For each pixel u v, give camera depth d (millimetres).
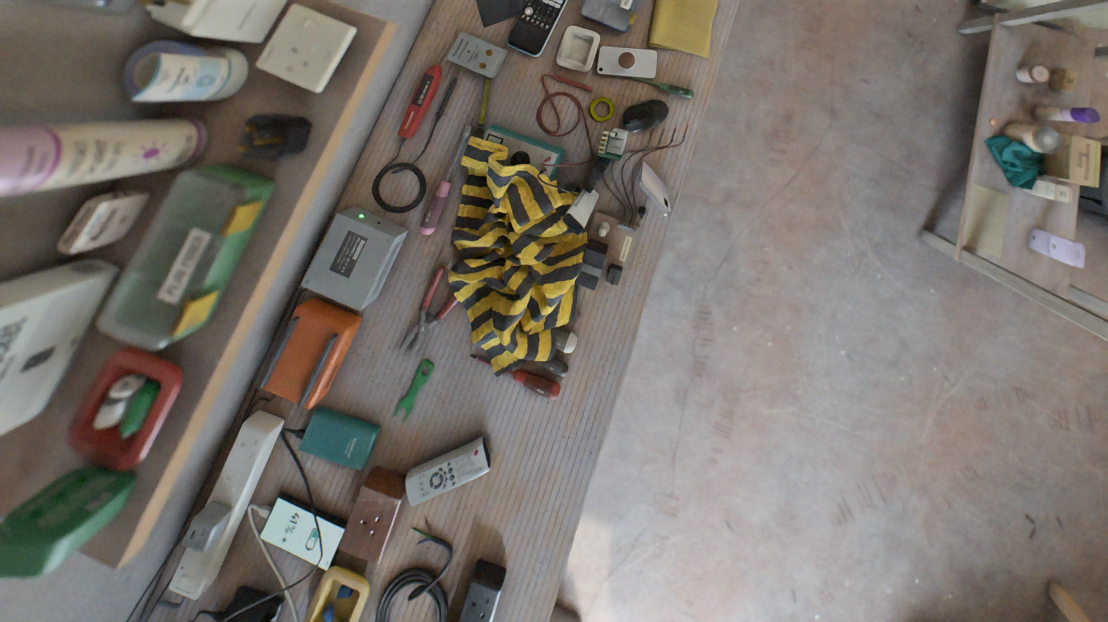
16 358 317
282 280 643
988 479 1376
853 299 1488
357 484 624
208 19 359
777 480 1371
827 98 1643
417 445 635
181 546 606
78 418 328
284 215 382
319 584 581
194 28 353
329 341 619
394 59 734
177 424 346
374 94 713
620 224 688
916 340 1462
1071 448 1396
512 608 594
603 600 1300
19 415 331
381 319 672
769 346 1454
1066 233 1356
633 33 777
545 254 639
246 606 536
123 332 360
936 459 1387
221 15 368
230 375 605
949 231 1540
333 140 401
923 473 1378
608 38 775
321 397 629
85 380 352
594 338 668
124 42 360
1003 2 1594
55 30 317
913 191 1570
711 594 1305
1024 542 1341
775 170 1582
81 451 323
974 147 1420
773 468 1378
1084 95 1454
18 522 291
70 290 337
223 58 389
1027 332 1471
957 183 1578
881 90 1651
